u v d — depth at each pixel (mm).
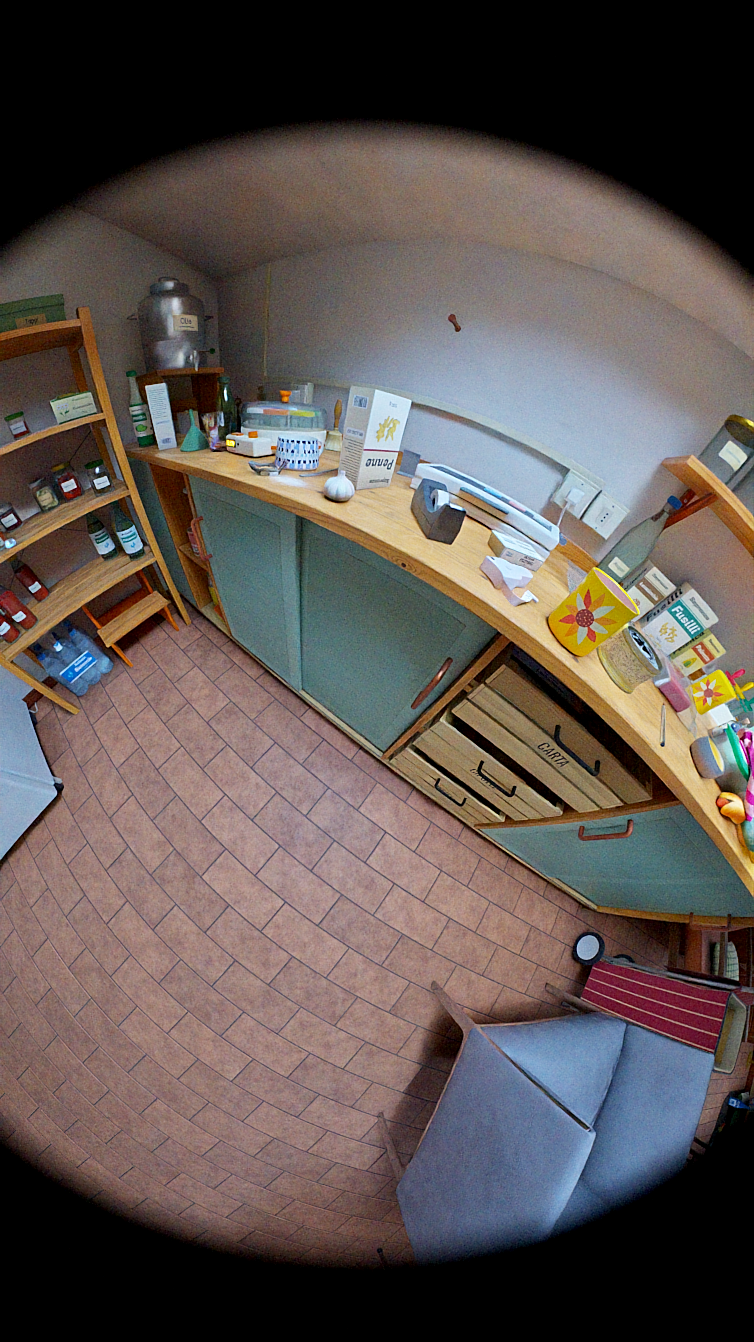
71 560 686
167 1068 290
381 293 261
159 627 1182
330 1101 333
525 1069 209
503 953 716
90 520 662
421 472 461
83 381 288
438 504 348
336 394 551
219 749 957
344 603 554
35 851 532
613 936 750
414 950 705
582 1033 290
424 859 896
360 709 865
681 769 241
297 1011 530
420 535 362
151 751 881
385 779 1035
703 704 344
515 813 652
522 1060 251
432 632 462
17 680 678
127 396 443
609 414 261
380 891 808
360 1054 461
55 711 825
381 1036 510
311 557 512
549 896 859
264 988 555
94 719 869
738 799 195
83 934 462
